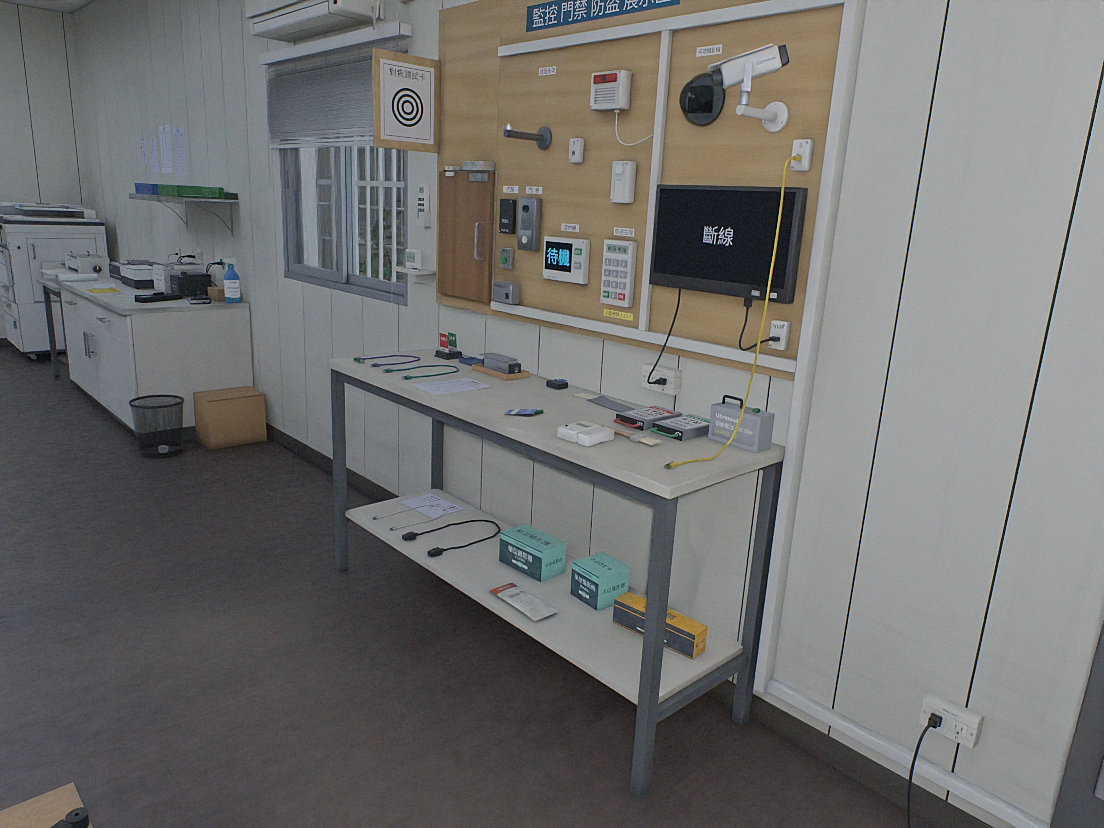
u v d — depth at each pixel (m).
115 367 4.347
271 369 4.375
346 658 2.409
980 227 1.611
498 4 2.543
